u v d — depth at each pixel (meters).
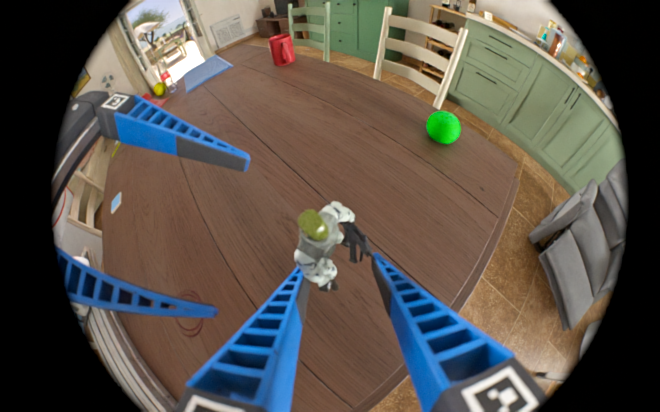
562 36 0.437
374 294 0.228
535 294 0.752
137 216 0.302
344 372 0.181
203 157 0.105
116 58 1.442
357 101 0.422
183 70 3.036
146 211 0.307
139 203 0.320
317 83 0.477
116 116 0.064
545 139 1.030
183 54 4.304
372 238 0.265
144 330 0.187
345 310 0.220
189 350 0.184
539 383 0.426
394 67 0.765
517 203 1.066
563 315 0.425
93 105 0.050
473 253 0.242
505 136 1.400
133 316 0.196
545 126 0.972
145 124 0.077
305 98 0.441
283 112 0.417
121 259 0.251
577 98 0.576
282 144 0.363
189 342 0.191
